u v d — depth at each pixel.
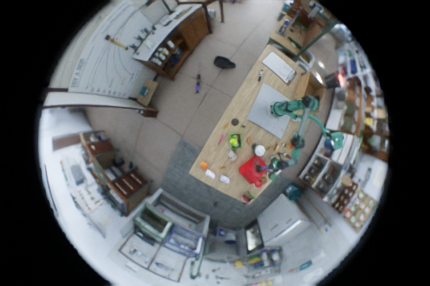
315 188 1.108
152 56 1.077
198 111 1.621
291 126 0.707
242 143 0.784
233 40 1.277
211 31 1.213
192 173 0.884
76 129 1.353
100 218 0.721
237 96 0.721
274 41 0.583
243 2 0.839
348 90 0.620
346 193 0.502
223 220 2.023
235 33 1.226
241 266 1.042
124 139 1.933
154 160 1.906
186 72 1.507
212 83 1.506
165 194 1.921
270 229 1.270
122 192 1.238
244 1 0.813
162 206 2.080
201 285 0.537
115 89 0.898
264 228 1.408
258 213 1.884
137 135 1.853
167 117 1.699
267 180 0.819
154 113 1.613
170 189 1.997
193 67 1.476
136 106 1.214
